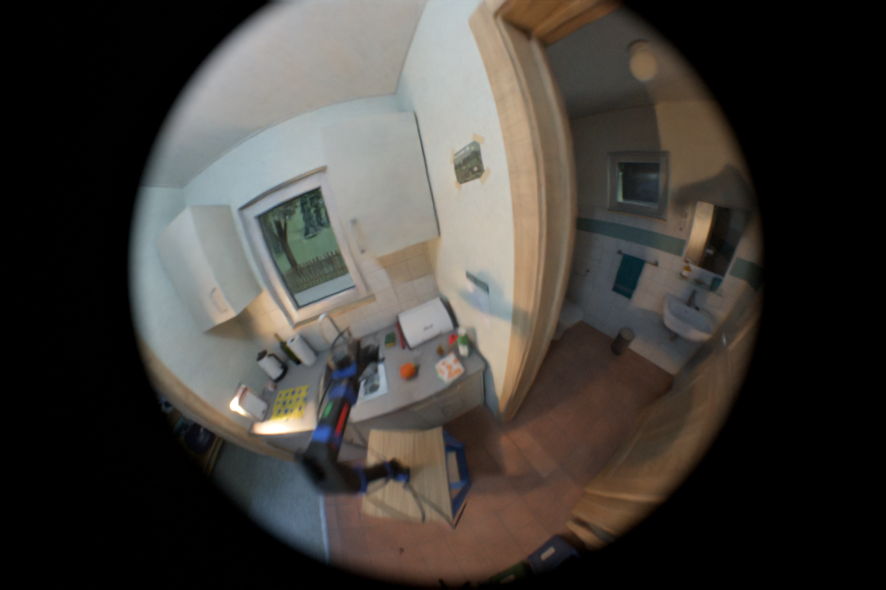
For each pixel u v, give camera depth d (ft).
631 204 2.546
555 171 0.689
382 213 1.880
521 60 0.360
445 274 2.840
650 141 1.221
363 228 1.834
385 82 1.515
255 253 1.798
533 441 2.246
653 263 2.177
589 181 3.495
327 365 2.549
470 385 2.580
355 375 1.200
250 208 1.533
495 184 1.000
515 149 0.690
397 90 1.776
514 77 0.421
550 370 3.982
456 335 2.971
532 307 1.025
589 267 4.545
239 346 1.470
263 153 1.249
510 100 0.532
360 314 3.137
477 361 2.341
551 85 0.443
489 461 2.080
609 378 2.761
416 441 1.247
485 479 1.663
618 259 3.395
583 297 5.056
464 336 2.267
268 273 2.072
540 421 2.674
